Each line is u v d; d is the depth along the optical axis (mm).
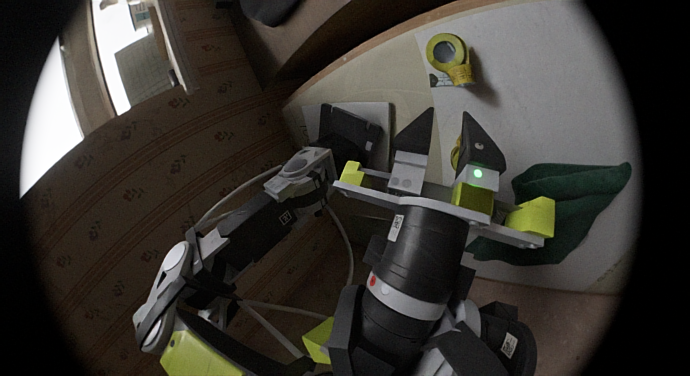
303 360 75
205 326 83
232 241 140
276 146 432
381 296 70
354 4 138
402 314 60
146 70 217
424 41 121
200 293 101
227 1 196
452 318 54
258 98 375
